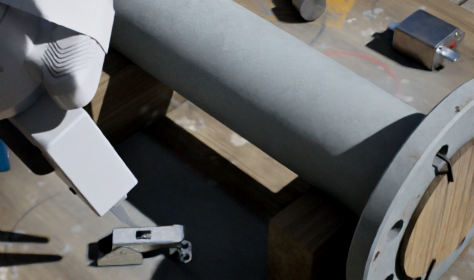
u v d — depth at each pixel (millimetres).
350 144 682
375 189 614
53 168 631
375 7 1033
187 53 766
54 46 571
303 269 708
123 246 767
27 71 574
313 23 1013
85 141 590
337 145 688
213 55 753
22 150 620
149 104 886
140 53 805
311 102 704
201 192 839
